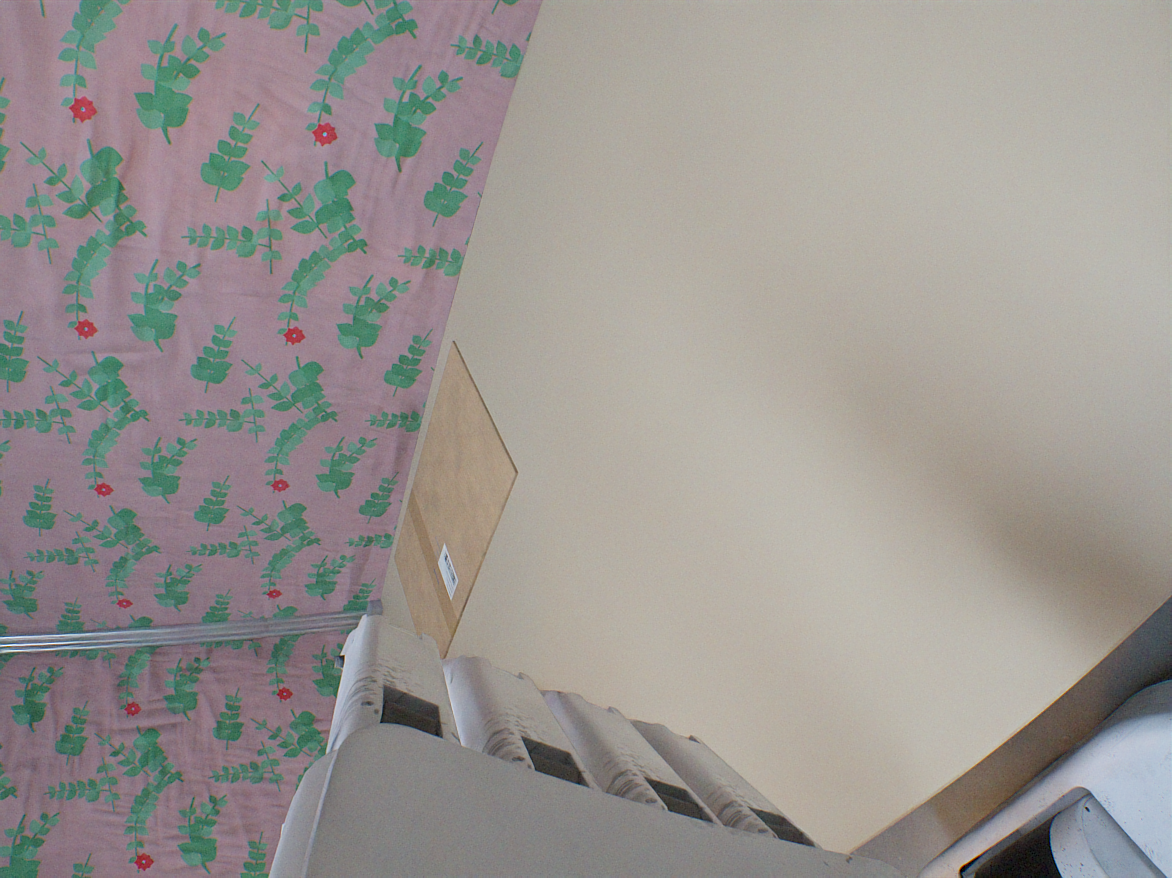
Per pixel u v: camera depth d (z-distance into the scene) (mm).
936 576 348
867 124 374
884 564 378
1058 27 264
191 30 597
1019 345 304
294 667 1249
